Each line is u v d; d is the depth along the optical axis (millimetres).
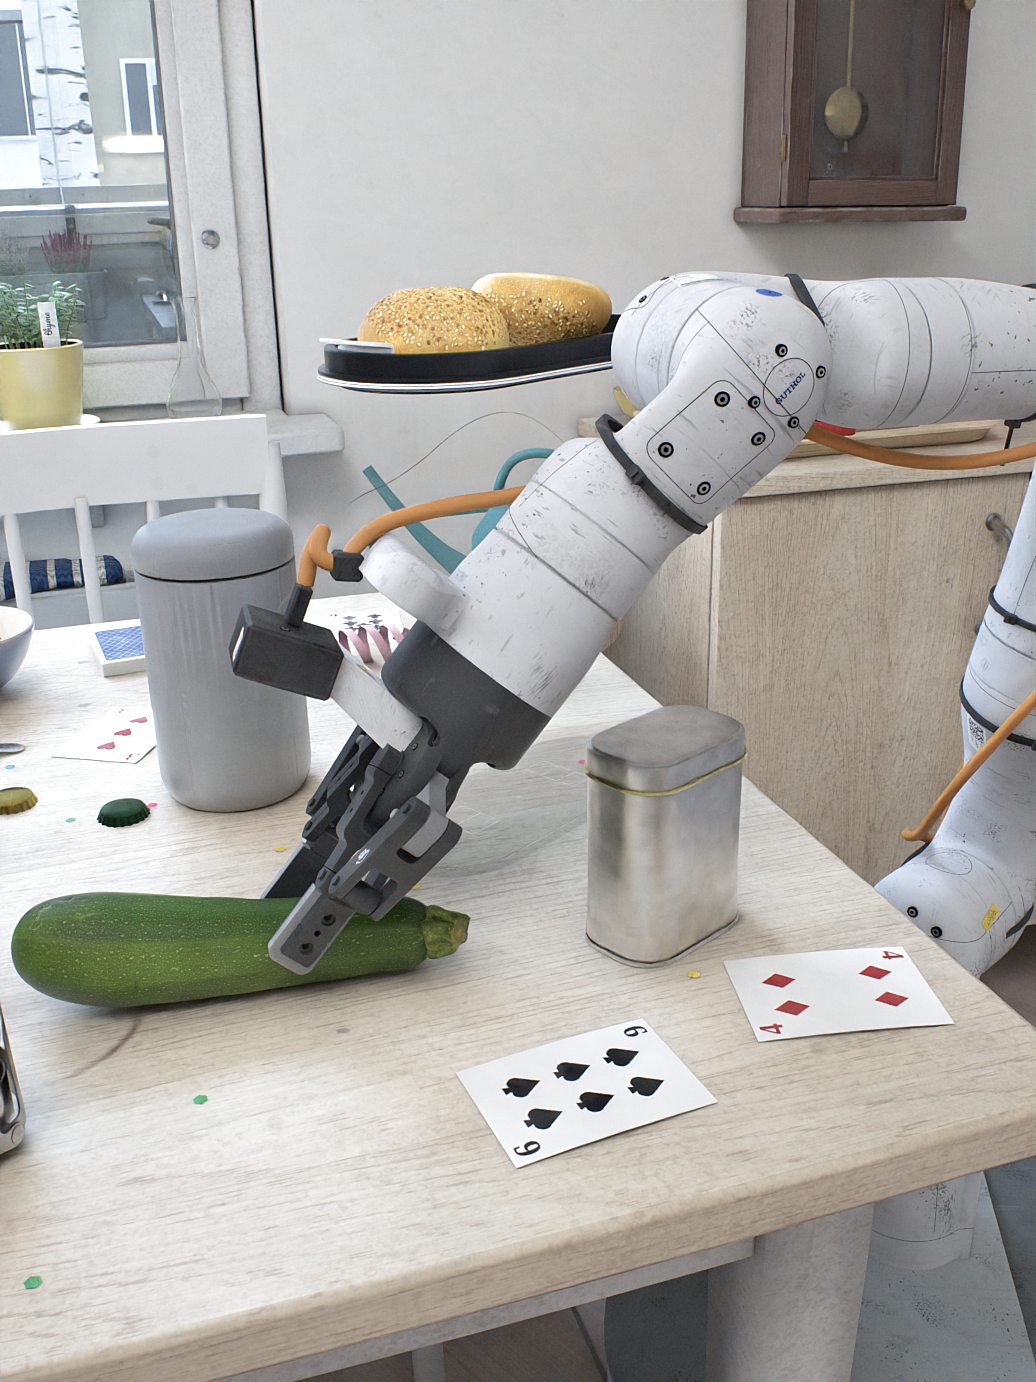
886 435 1448
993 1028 557
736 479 556
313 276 1554
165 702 744
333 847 614
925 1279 971
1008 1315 936
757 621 1420
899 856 1600
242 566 713
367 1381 1253
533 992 590
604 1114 508
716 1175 477
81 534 1263
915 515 1439
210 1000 588
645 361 565
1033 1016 1793
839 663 1473
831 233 1745
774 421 540
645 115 1613
